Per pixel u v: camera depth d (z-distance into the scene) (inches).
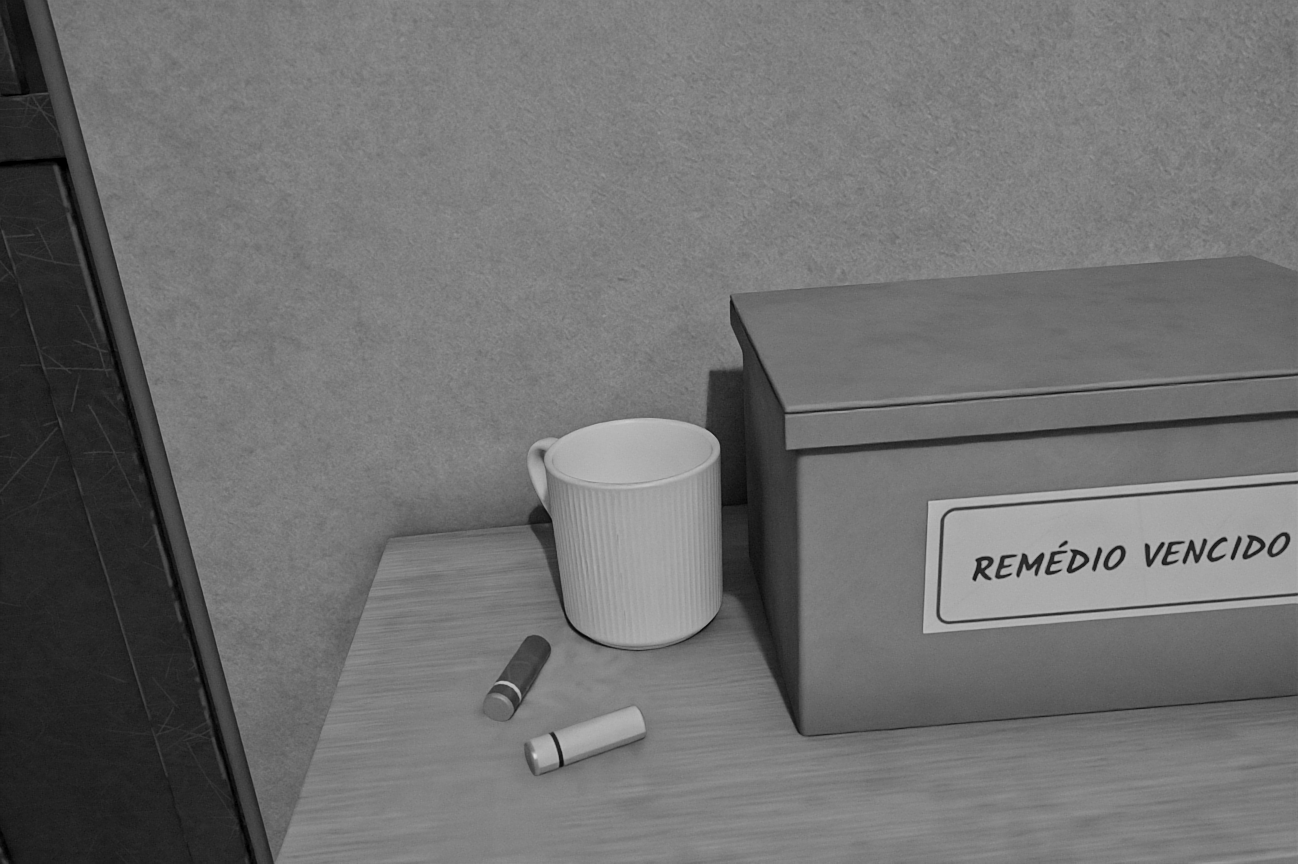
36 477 30.12
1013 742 16.19
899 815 14.88
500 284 22.61
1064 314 17.58
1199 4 21.67
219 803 34.56
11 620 31.75
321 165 21.37
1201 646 16.32
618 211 22.24
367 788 16.14
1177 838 14.14
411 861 14.64
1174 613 16.06
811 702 16.35
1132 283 19.19
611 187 22.04
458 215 21.98
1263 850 13.85
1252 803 14.66
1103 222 23.25
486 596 21.46
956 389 14.46
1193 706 16.73
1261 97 22.51
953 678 16.31
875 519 15.18
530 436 23.99
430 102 21.09
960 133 22.24
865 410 14.32
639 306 23.06
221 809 34.66
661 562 18.27
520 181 21.83
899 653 16.08
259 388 23.02
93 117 20.66
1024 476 15.04
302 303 22.39
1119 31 21.73
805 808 15.13
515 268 22.51
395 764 16.63
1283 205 23.47
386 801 15.83
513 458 24.16
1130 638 16.20
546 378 23.50
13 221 27.14
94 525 30.49
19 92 26.20
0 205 26.96
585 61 21.05
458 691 18.39
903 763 15.90
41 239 27.37
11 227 27.19
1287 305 17.25
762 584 20.21
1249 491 15.30
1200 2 21.66
